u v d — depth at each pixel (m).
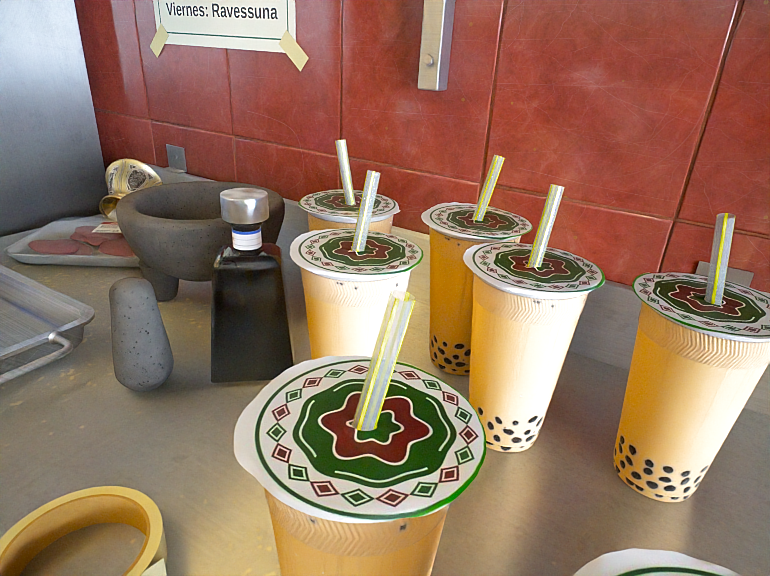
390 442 0.209
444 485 0.189
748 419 0.489
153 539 0.313
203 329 0.584
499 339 0.381
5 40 0.766
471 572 0.331
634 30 0.464
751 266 0.476
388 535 0.189
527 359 0.380
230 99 0.762
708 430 0.352
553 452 0.434
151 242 0.539
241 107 0.753
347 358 0.261
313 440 0.207
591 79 0.496
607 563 0.163
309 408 0.225
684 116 0.465
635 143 0.494
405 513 0.178
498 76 0.542
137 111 0.886
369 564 0.196
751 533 0.370
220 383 0.496
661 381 0.352
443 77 0.559
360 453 0.202
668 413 0.356
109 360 0.520
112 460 0.400
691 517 0.380
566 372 0.544
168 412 0.454
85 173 0.916
